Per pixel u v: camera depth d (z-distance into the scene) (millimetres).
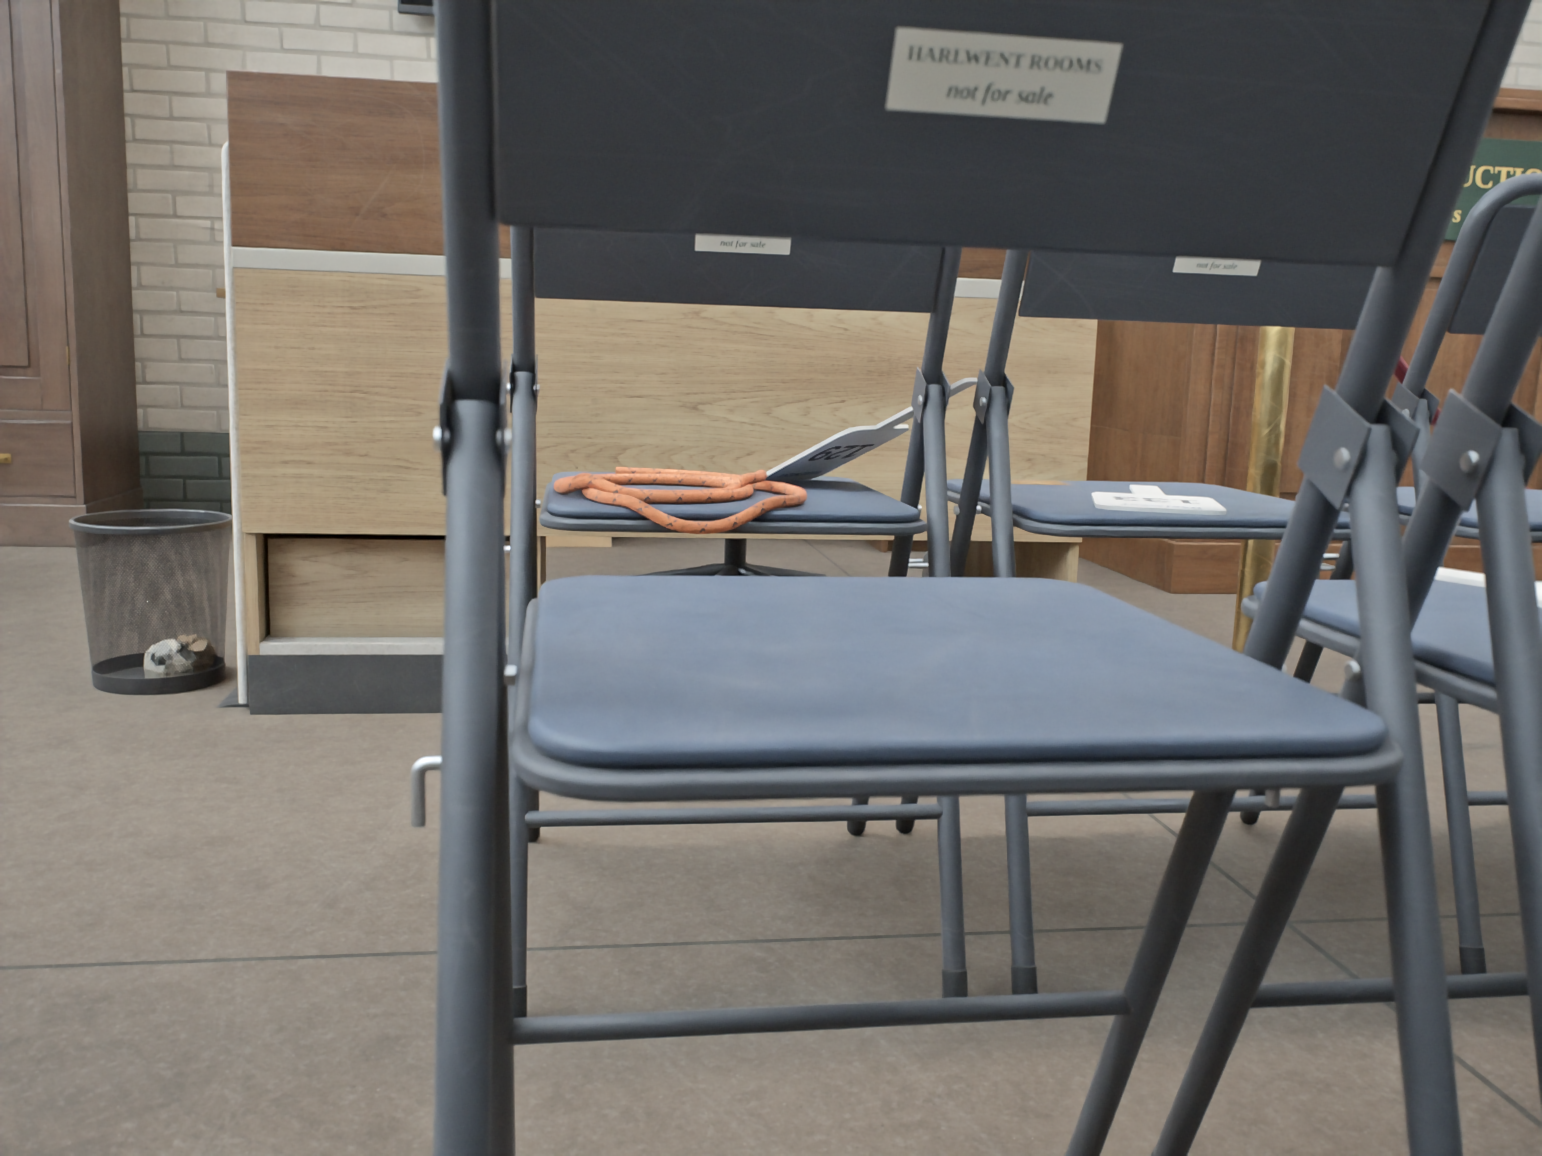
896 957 1367
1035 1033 1220
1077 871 1616
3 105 3631
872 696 575
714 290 1286
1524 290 609
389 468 2133
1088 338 2273
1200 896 1551
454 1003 514
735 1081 1123
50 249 3704
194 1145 1009
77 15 3745
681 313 2163
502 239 2103
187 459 4360
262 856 1579
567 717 526
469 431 551
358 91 2036
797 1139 1043
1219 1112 1100
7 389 3745
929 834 1726
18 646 2596
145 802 1749
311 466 2114
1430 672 715
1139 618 775
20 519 3798
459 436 552
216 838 1631
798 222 543
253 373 2079
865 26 504
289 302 2070
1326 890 1582
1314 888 1587
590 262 1256
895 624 734
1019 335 2254
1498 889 1602
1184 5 516
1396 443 626
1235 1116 1095
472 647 537
